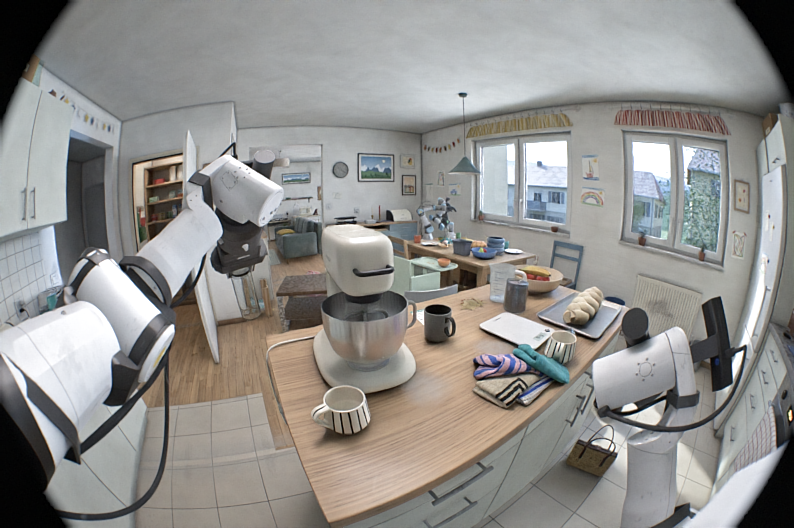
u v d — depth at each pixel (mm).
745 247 912
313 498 949
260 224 361
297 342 805
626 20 663
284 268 5104
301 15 1062
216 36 999
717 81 556
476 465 486
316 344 741
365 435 463
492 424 477
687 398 130
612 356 230
